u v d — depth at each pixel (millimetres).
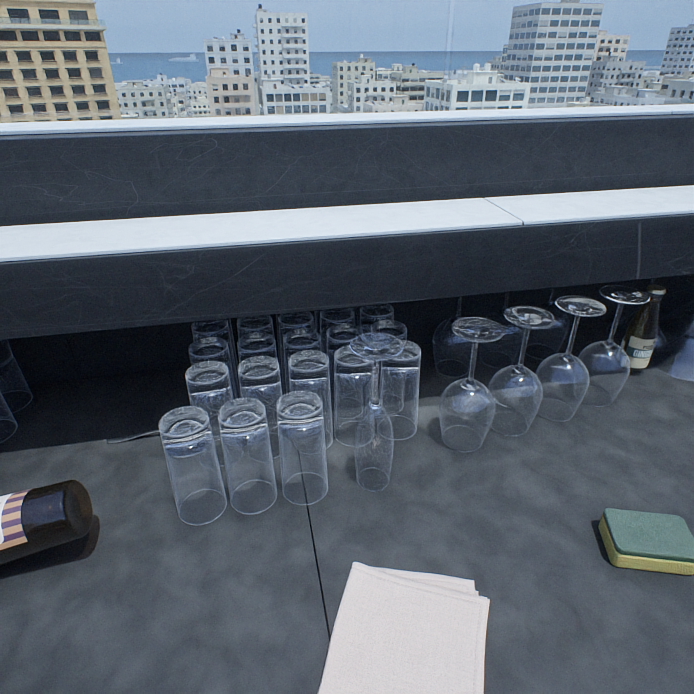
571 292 1082
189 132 688
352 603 550
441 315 1044
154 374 965
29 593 576
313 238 641
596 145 809
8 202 680
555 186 831
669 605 560
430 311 1034
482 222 684
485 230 680
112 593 575
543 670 502
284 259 643
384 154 749
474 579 589
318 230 657
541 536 640
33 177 671
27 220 696
